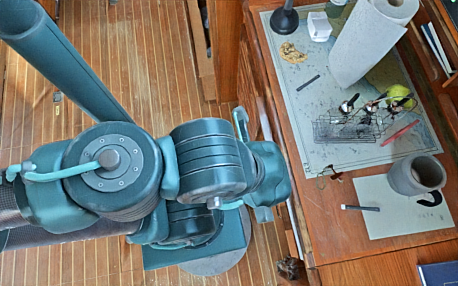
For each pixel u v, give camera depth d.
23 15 0.262
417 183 0.668
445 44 0.720
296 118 0.832
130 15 2.009
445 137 0.813
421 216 0.741
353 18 0.739
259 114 0.855
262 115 0.854
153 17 2.004
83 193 0.215
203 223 0.548
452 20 0.701
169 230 0.530
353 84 0.870
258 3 0.974
